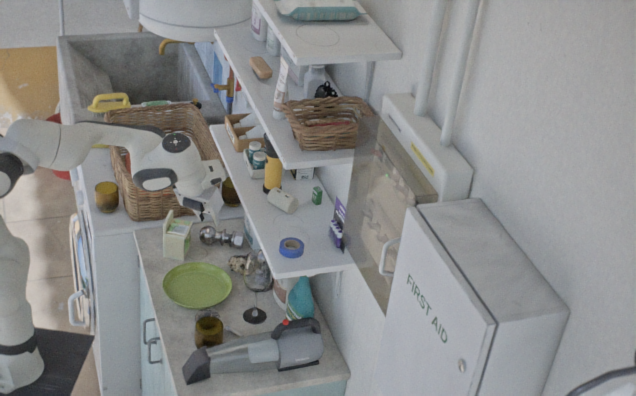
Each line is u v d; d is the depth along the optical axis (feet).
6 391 7.676
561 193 4.608
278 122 6.979
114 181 10.127
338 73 7.559
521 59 4.847
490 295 4.649
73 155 6.890
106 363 10.402
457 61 5.325
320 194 7.867
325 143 6.636
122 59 13.275
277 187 7.949
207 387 7.635
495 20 5.065
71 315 10.190
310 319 7.778
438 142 5.667
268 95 7.333
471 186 5.524
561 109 4.537
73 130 6.956
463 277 4.760
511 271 4.839
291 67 7.591
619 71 4.072
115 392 10.713
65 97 11.939
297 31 6.392
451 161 5.488
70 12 15.269
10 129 6.733
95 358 11.268
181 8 8.638
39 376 7.892
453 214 5.240
